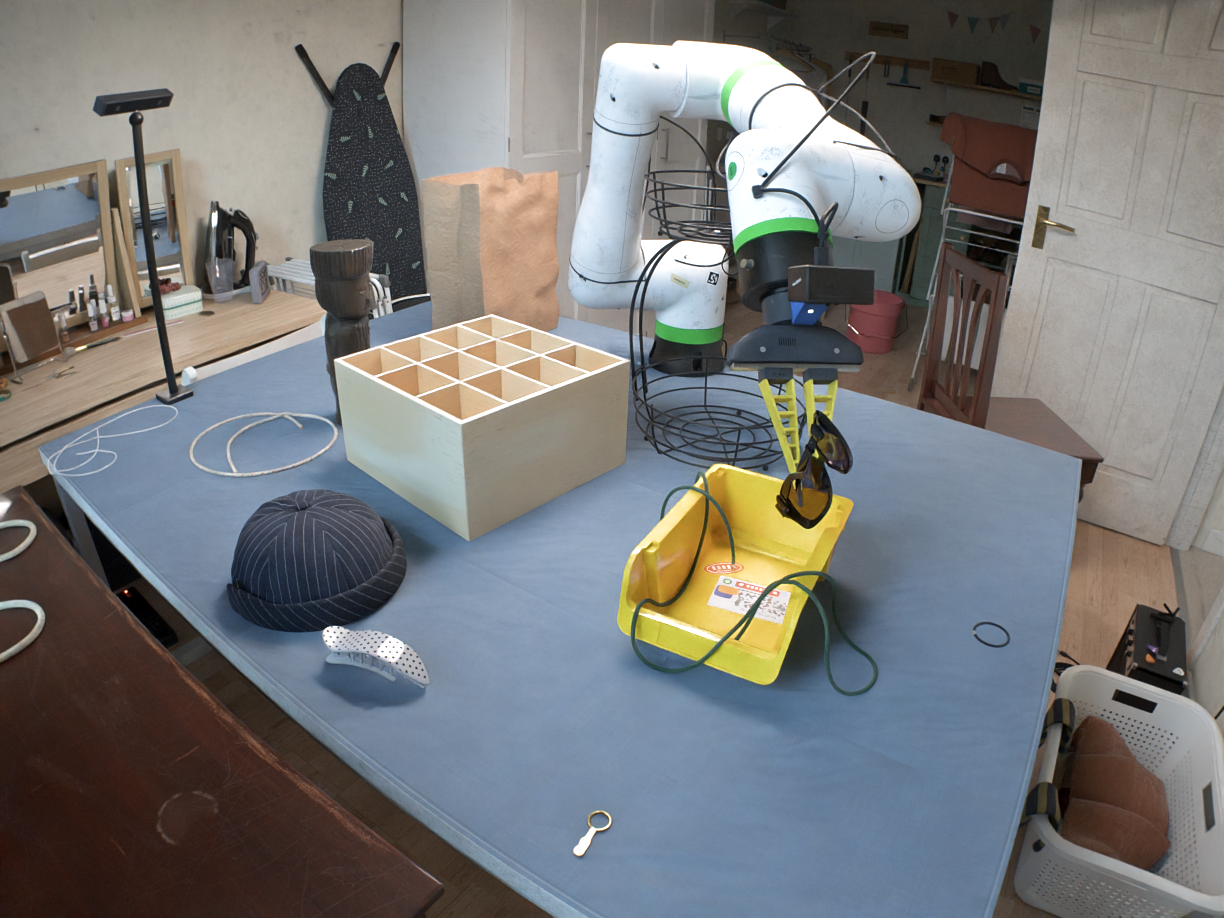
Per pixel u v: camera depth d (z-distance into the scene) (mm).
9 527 879
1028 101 4371
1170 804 1254
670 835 564
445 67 2352
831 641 782
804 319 703
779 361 719
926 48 4605
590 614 813
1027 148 2771
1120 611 2019
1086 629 1950
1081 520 2504
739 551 920
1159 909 995
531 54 2294
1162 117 1834
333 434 1175
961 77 4377
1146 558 2278
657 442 1107
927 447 1215
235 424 1197
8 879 448
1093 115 1960
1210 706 1420
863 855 542
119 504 952
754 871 533
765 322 734
